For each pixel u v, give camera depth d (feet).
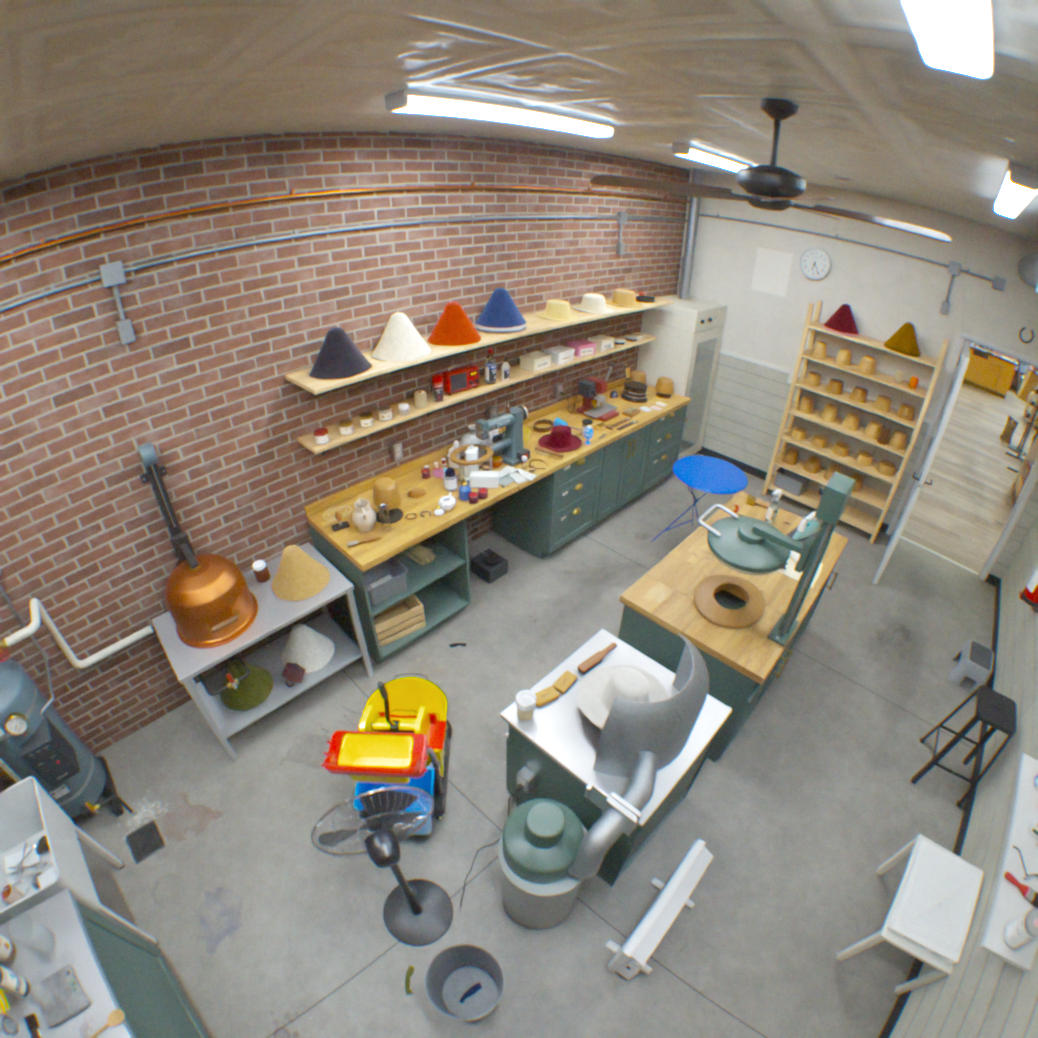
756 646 7.902
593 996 5.733
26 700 5.846
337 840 4.913
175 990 4.834
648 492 16.851
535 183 10.660
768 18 2.061
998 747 7.396
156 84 2.796
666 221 14.779
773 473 17.358
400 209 8.761
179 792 8.007
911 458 13.596
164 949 5.660
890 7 1.430
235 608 7.883
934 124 3.108
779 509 11.279
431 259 9.765
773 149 4.361
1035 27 0.882
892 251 11.543
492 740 9.430
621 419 14.361
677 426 16.177
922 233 3.868
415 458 11.782
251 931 6.204
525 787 7.220
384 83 4.309
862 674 10.445
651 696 6.799
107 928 4.406
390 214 8.671
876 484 14.744
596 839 4.896
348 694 10.196
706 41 2.705
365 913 6.681
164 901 6.314
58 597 6.971
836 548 10.063
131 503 7.474
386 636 10.792
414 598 11.200
